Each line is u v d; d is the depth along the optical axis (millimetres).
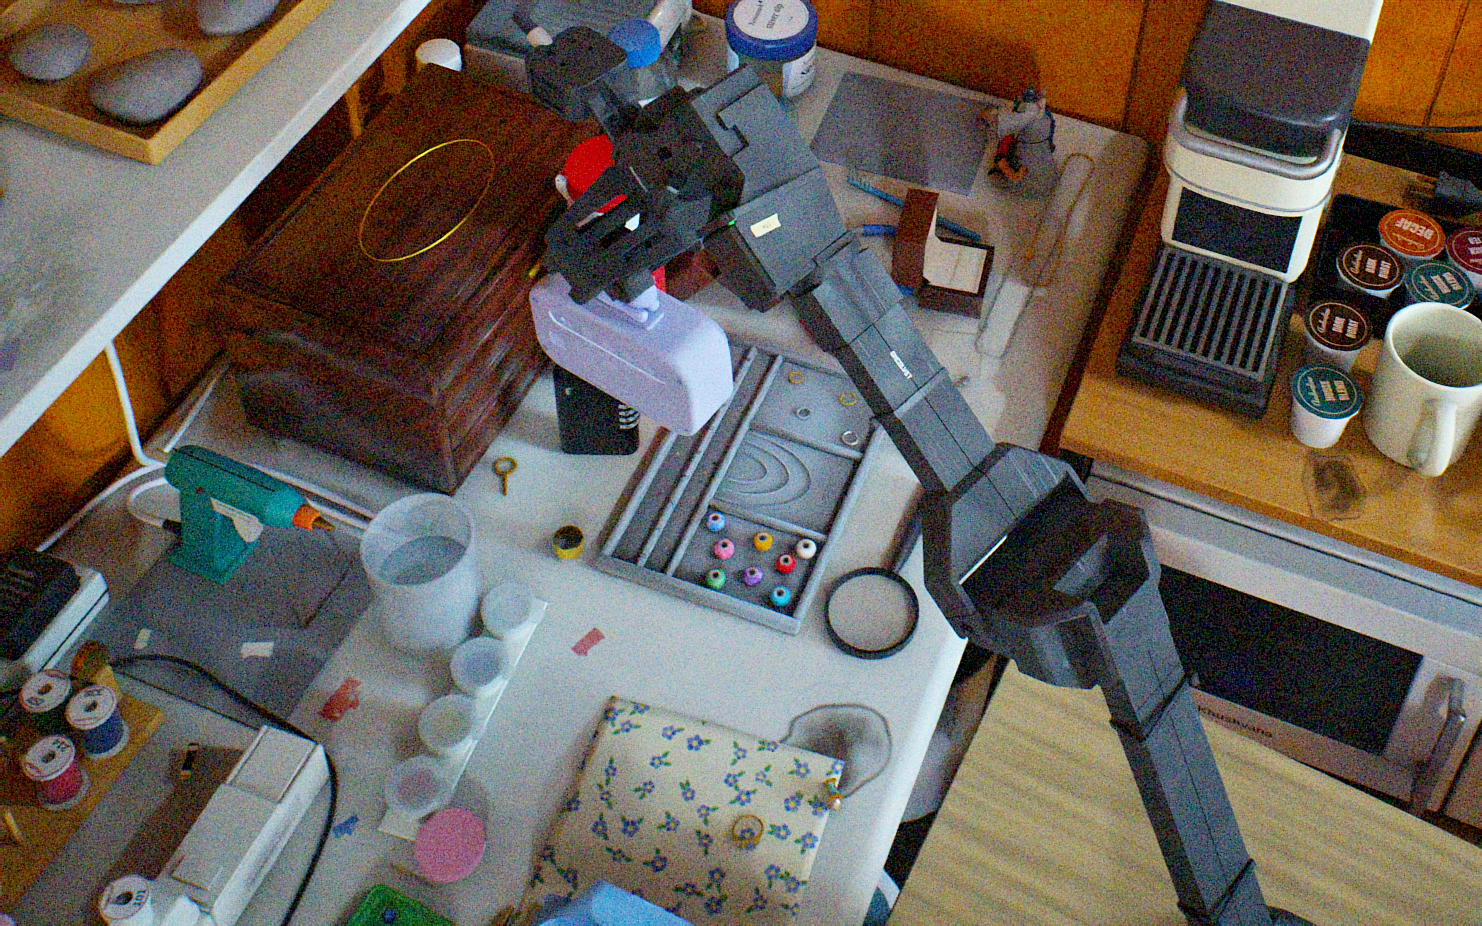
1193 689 1514
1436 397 1266
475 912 1117
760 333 1457
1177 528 1400
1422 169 1550
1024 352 1458
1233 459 1320
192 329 1395
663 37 1622
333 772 1172
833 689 1233
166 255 952
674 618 1266
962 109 1665
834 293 966
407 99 1411
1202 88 1186
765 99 974
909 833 1925
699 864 1142
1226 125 1188
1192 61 1204
